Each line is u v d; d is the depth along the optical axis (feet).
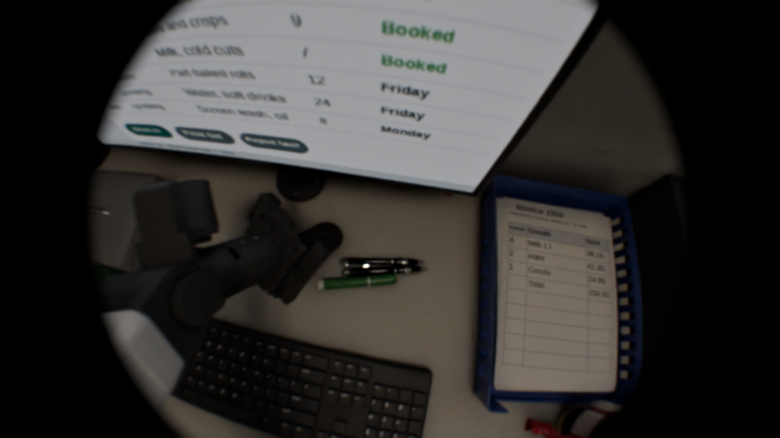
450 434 1.143
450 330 1.313
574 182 1.569
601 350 1.195
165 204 0.630
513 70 0.492
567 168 1.455
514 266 1.341
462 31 0.439
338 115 0.705
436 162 0.840
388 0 0.408
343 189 1.573
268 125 0.791
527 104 0.564
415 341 1.292
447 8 0.405
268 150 0.931
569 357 1.186
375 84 0.588
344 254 1.435
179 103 0.732
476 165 0.819
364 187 1.581
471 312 1.346
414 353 1.272
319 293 1.360
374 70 0.552
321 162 0.955
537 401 1.162
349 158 0.900
